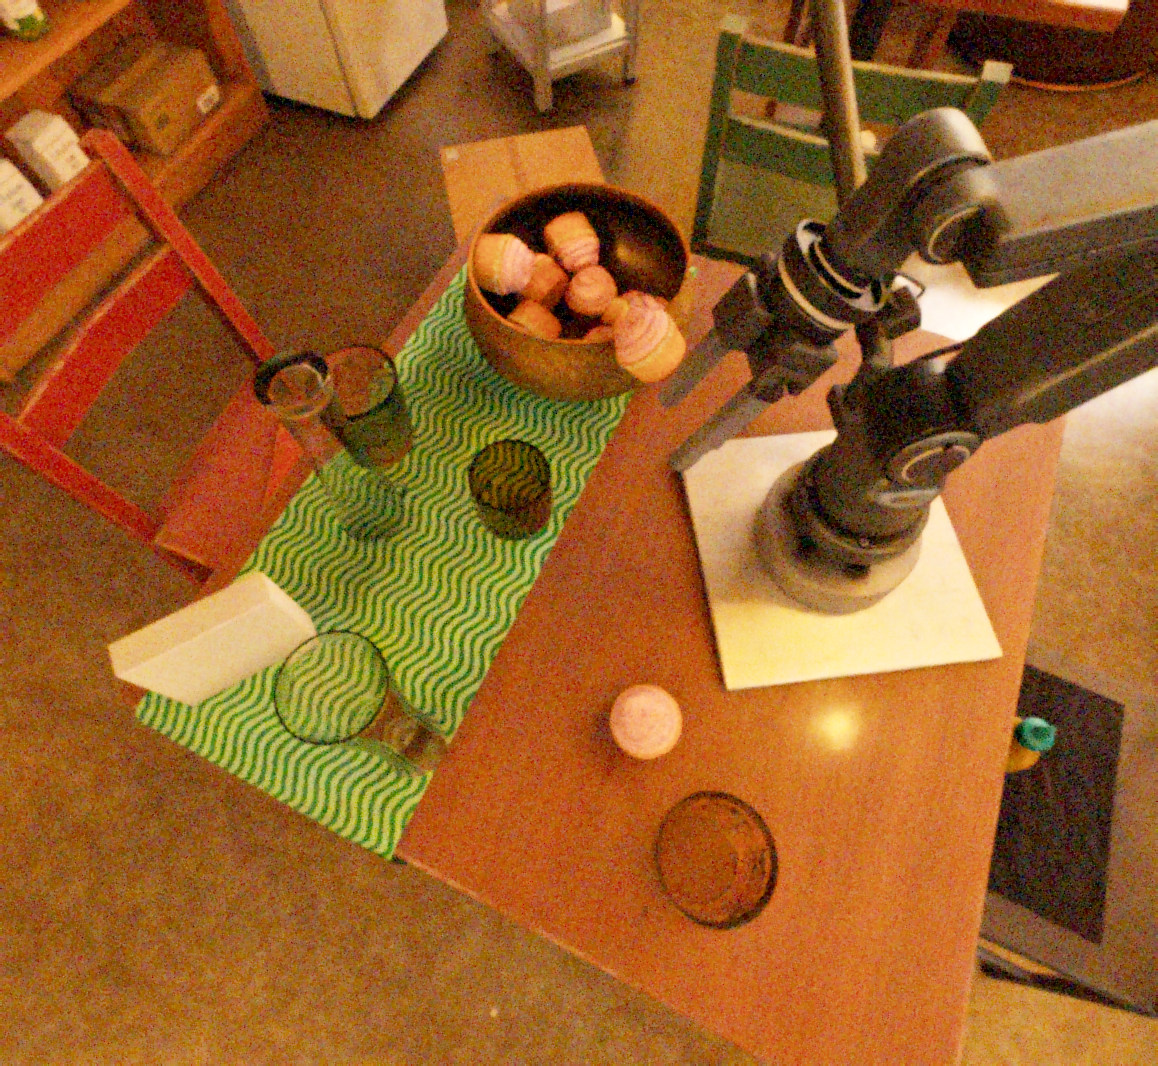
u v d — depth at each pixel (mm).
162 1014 1139
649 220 752
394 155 2118
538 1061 1101
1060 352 403
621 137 2143
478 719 610
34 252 807
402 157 2113
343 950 1173
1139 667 1374
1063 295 408
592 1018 1125
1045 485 709
